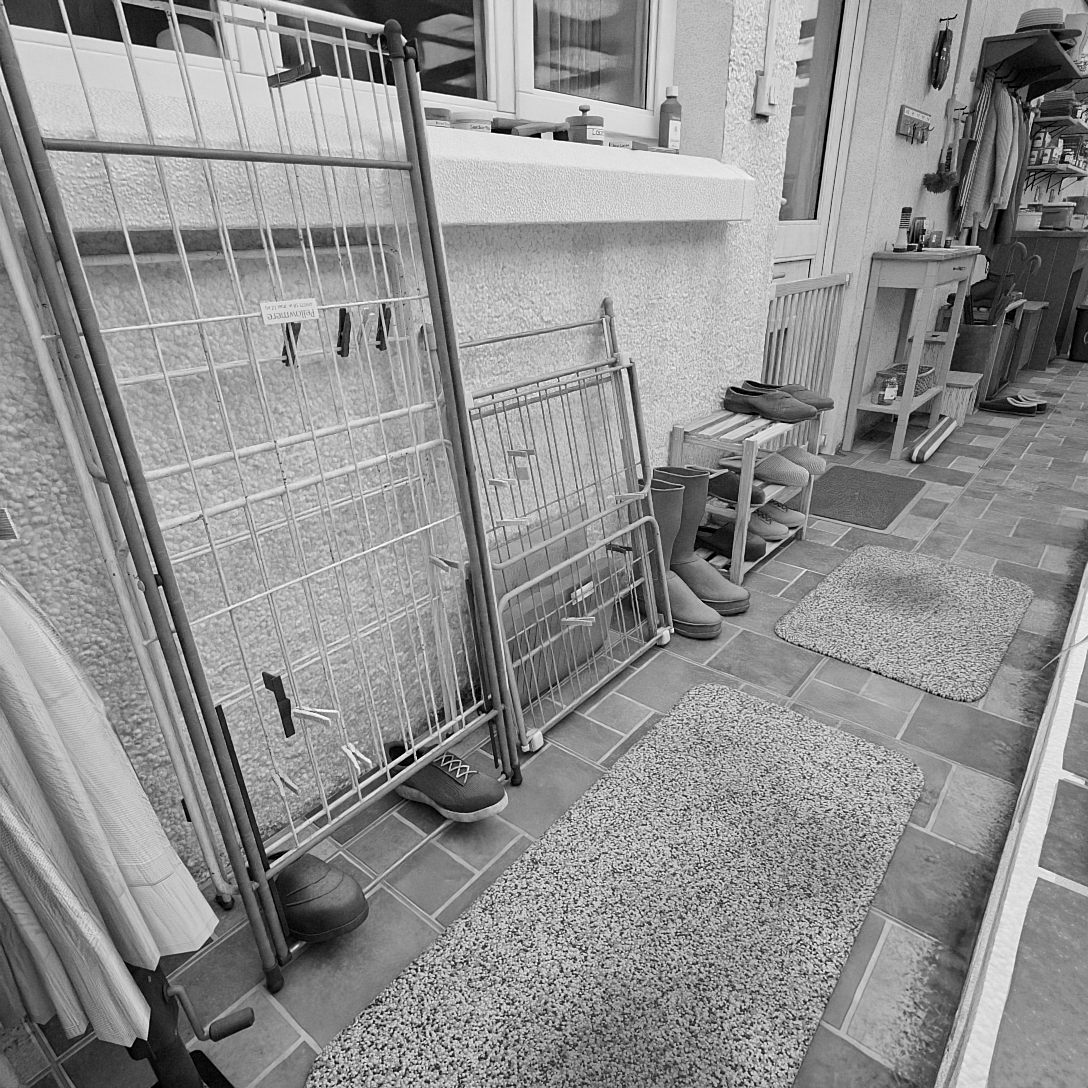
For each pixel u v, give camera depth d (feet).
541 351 5.037
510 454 4.538
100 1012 2.357
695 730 5.045
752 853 4.064
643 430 5.623
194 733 2.905
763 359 8.418
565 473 5.632
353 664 4.406
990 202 12.750
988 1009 1.253
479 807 4.014
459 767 4.170
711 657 5.927
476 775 4.164
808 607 6.621
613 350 5.494
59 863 2.324
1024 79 13.221
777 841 4.142
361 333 3.680
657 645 6.091
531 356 4.967
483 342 4.450
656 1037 3.156
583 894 3.826
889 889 3.871
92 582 3.110
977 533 8.194
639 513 5.845
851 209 9.632
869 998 3.333
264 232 3.308
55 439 2.867
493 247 4.432
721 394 7.442
